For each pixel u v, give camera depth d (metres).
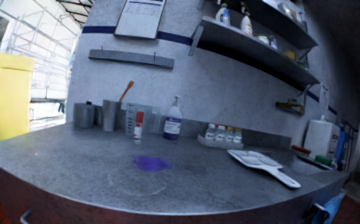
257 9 0.566
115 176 0.235
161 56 0.639
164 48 0.634
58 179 0.166
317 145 0.749
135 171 0.273
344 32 0.667
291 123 0.870
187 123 0.706
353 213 0.763
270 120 0.821
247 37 0.502
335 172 0.397
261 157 0.486
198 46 0.661
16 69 0.557
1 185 0.109
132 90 0.643
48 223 0.144
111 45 0.580
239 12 0.651
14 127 0.629
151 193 0.211
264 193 0.249
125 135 0.541
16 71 0.550
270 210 0.213
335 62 0.942
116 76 0.616
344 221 0.721
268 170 0.355
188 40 0.647
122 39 0.586
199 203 0.204
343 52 0.988
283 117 0.842
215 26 0.485
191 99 0.703
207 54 0.677
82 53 0.555
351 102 1.189
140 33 0.577
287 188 0.271
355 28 0.462
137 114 0.435
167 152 0.435
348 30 0.585
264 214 0.211
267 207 0.208
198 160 0.410
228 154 0.527
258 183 0.296
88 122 0.526
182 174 0.302
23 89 0.668
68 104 0.586
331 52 0.904
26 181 0.121
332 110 1.014
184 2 0.599
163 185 0.243
